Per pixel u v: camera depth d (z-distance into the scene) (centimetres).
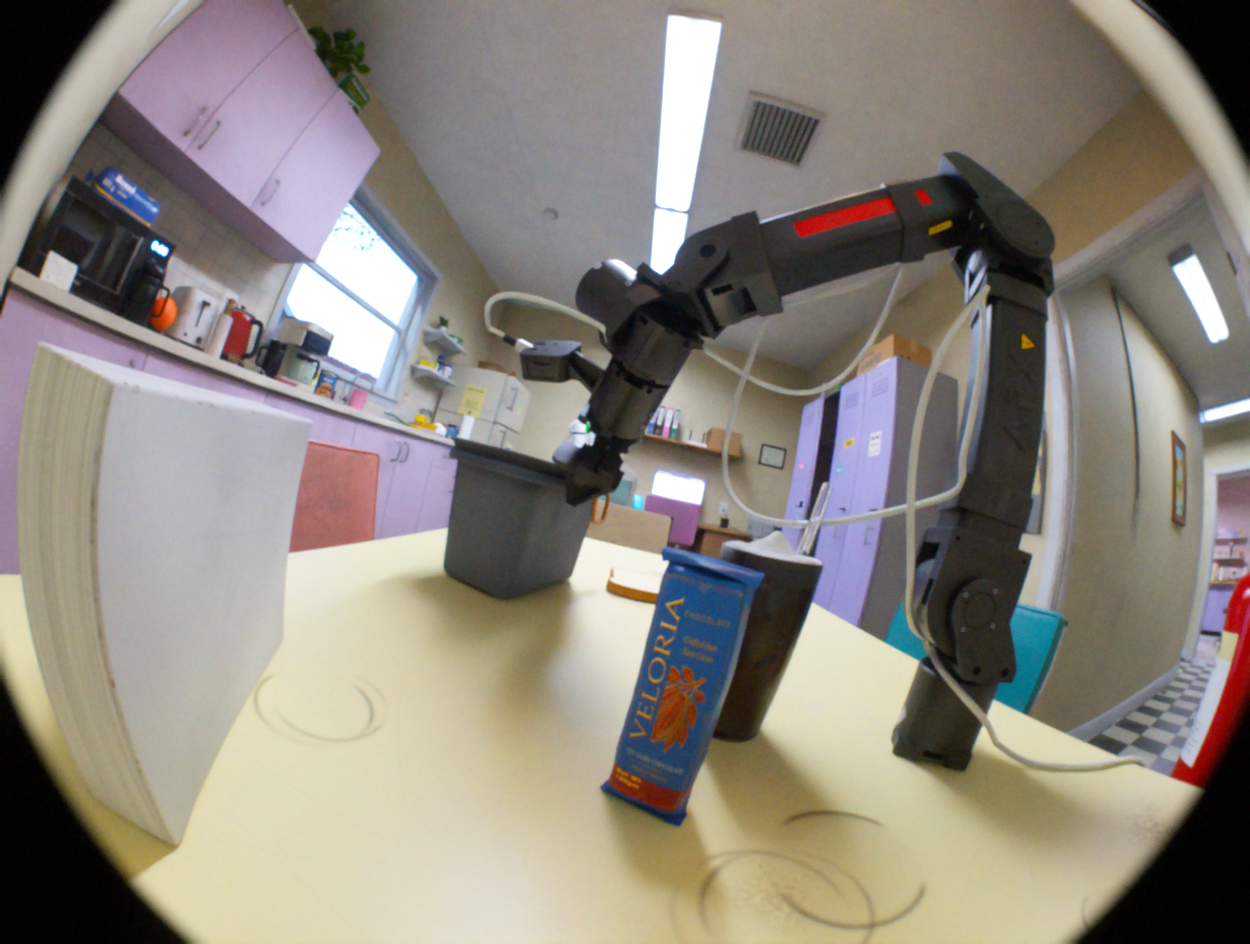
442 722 13.8
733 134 147.9
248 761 5.8
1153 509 77.4
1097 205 59.4
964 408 21.1
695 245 27.3
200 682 5.3
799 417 391.0
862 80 95.4
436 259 260.2
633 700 12.6
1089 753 7.4
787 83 111.0
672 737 11.4
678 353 29.1
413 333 261.1
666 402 394.3
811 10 74.0
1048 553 84.5
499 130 168.3
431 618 24.7
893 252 24.4
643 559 78.3
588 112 151.3
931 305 190.3
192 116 38.7
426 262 247.0
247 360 122.4
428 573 34.1
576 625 32.4
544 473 33.7
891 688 25.6
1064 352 89.8
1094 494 80.9
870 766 14.3
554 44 111.9
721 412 392.3
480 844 7.5
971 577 15.4
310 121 87.4
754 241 25.7
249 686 8.8
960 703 13.6
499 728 14.9
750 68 109.2
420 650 19.7
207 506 6.7
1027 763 9.7
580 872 7.4
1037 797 6.7
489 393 320.1
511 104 149.1
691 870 7.9
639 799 11.1
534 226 261.1
